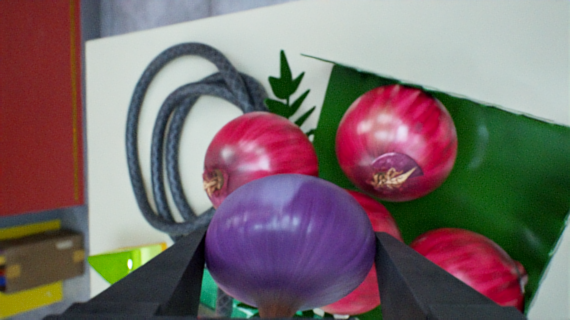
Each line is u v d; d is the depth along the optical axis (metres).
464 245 0.261
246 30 0.433
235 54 0.443
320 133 0.385
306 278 0.175
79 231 2.155
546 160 0.283
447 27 0.317
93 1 1.924
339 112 0.373
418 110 0.269
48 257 2.002
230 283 0.185
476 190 0.310
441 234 0.274
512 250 0.298
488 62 0.302
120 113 0.569
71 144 1.881
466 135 0.312
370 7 0.353
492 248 0.263
